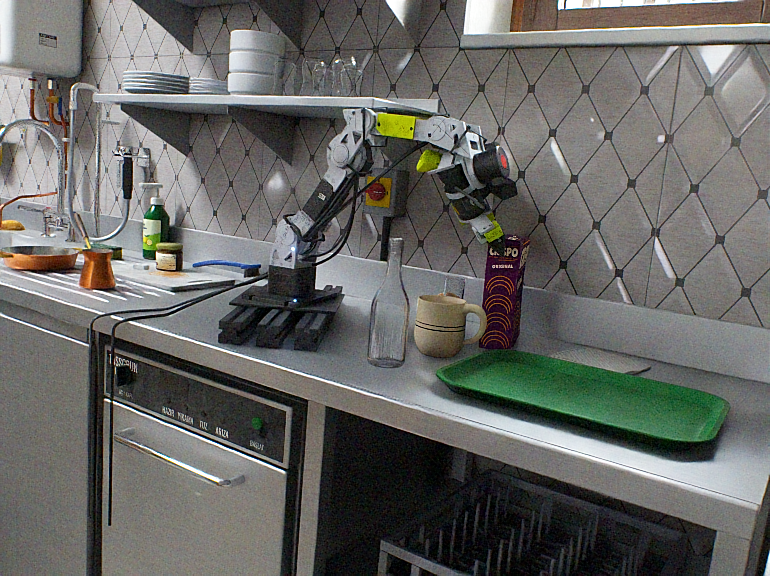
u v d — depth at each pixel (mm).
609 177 1396
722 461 858
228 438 1214
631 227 1381
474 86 1541
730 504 748
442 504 1285
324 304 1392
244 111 1681
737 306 1286
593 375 1168
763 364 1256
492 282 1308
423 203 1641
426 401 993
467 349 1319
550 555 1296
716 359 1300
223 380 1231
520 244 1285
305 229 1354
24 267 1736
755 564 1254
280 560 1171
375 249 1729
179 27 1972
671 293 1350
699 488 772
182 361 1323
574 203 1440
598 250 1421
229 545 1236
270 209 1912
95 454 1461
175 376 1278
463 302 1268
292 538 1196
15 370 1571
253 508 1193
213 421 1232
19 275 1674
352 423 1281
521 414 972
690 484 781
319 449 1099
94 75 2296
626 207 1382
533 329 1499
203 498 1264
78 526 1484
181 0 1925
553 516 1452
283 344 1238
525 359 1233
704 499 763
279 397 1168
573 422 941
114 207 2298
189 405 1264
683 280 1335
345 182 1337
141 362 1331
